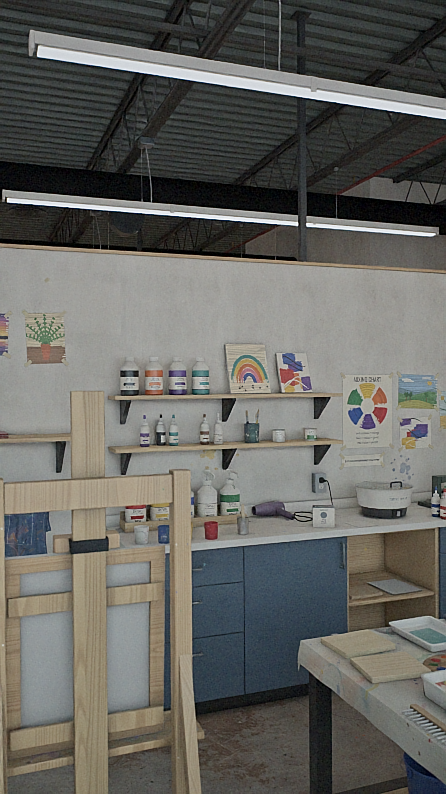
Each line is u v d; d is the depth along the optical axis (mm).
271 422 4139
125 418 3773
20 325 3632
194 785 1652
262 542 3497
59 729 1687
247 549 3502
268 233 10115
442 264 7904
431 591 3946
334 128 6222
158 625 1793
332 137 6397
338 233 8210
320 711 2394
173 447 3720
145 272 3864
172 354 3922
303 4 4135
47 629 1708
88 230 10145
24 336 3640
